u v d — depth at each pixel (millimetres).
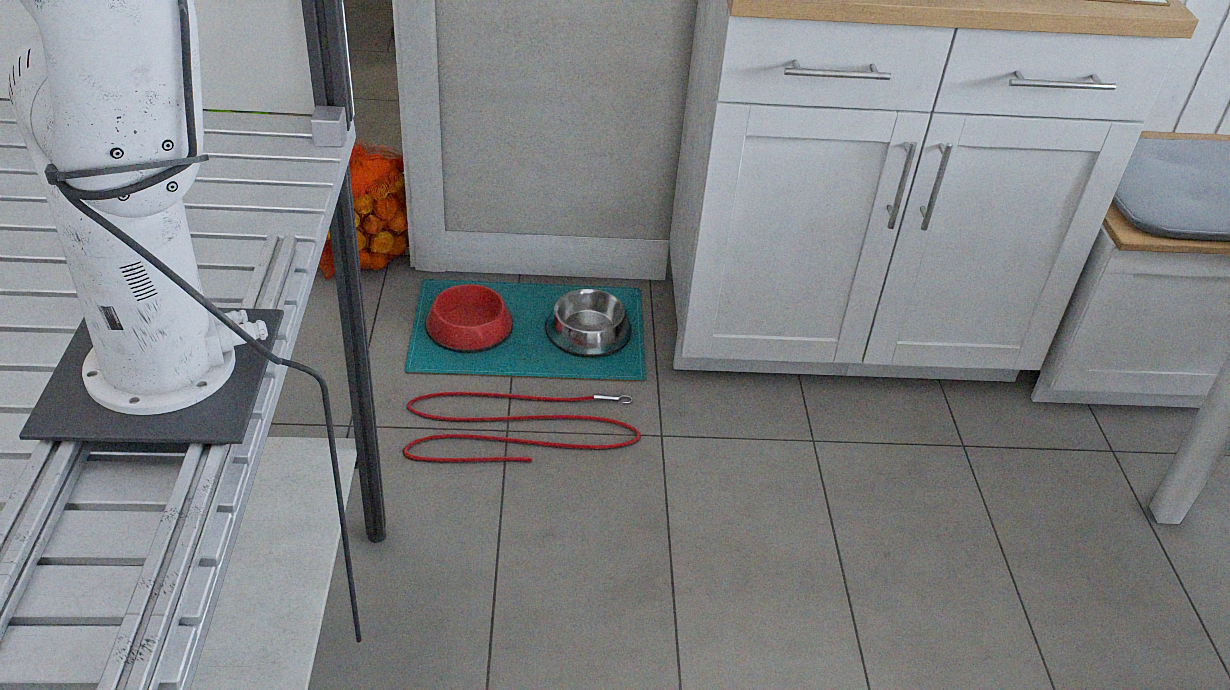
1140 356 2213
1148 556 2033
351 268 1549
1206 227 2009
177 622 833
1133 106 1876
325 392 1017
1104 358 2214
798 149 1922
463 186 2415
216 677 1457
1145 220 2018
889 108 1865
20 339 1069
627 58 2231
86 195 748
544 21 2176
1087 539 2053
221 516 920
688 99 2249
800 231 2033
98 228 849
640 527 1998
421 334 2362
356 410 1724
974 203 2003
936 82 1837
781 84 1831
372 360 2294
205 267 1183
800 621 1865
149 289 894
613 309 2422
